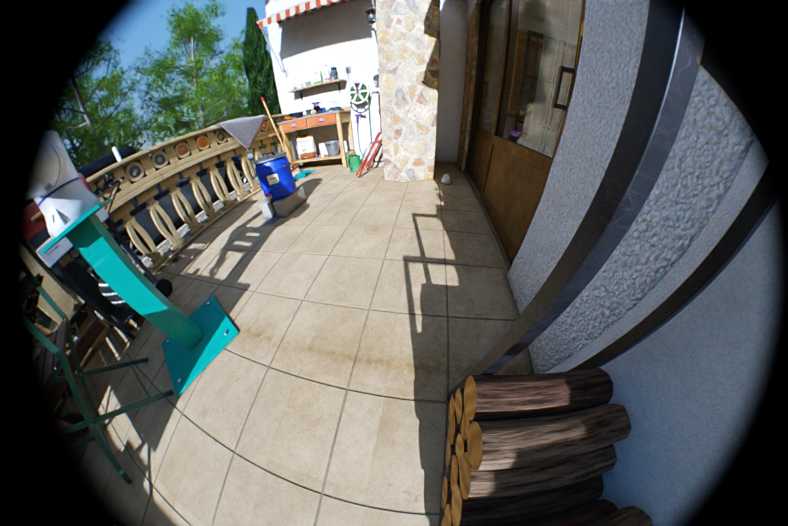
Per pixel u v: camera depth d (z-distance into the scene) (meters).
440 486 0.346
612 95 0.220
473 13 1.048
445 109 2.223
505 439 0.195
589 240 0.105
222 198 1.633
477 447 0.206
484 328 0.719
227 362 0.581
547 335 0.537
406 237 1.187
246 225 1.433
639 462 0.116
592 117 0.306
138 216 1.434
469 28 1.292
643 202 0.070
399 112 1.488
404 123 1.569
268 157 1.268
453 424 0.355
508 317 0.748
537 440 0.184
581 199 0.410
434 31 1.001
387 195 1.705
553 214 0.551
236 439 0.386
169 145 0.873
